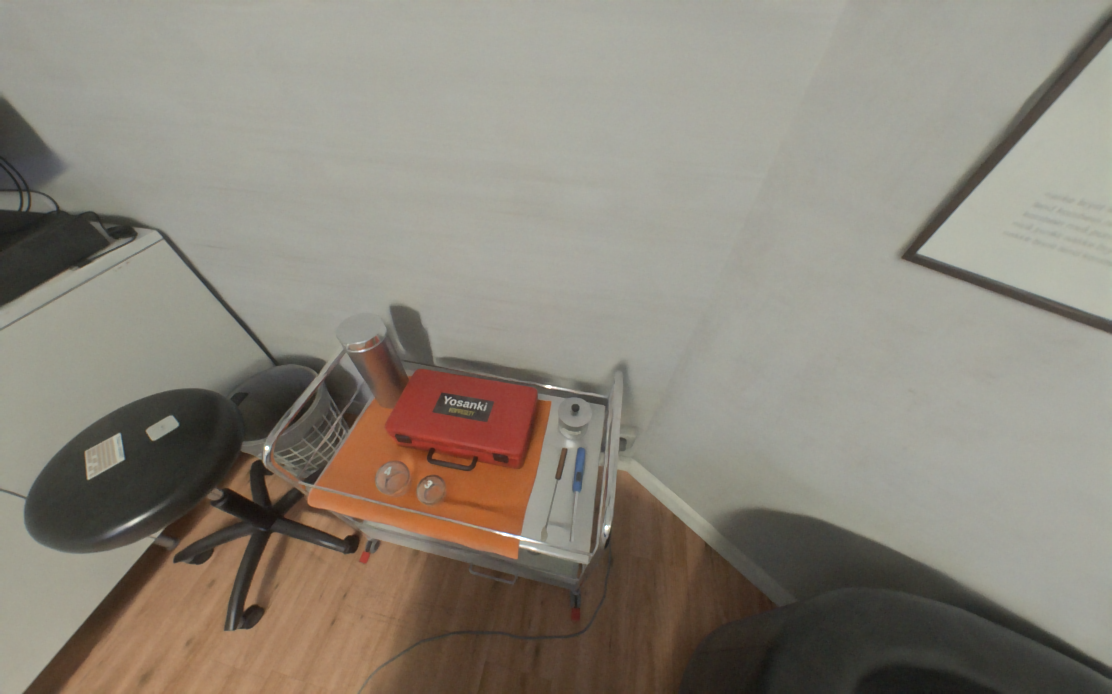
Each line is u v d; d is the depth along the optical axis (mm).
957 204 400
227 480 1318
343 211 774
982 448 516
